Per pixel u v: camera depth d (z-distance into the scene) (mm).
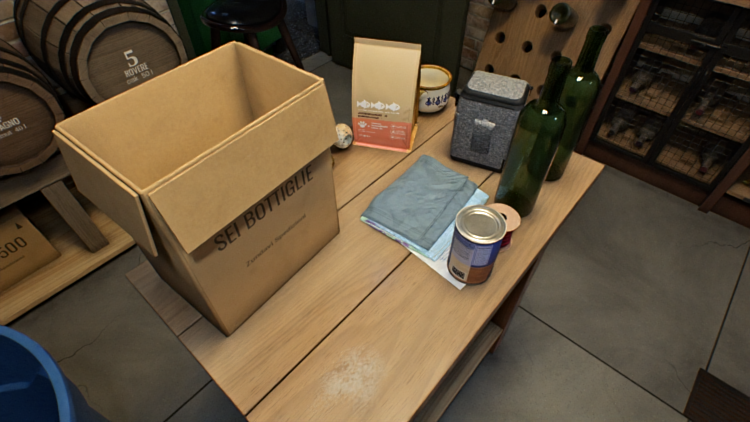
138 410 1364
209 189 450
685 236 1848
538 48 2022
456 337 627
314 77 541
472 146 844
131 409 1366
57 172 1454
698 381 1420
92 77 1346
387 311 656
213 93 617
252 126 475
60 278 1633
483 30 2578
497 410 1363
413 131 960
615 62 1834
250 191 493
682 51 1707
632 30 1723
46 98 1276
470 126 817
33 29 1350
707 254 1782
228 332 621
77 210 1576
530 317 1586
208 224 462
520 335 1537
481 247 612
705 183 1877
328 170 640
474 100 776
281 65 567
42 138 1341
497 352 1494
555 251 1794
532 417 1349
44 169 1418
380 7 2347
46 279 1630
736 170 1754
